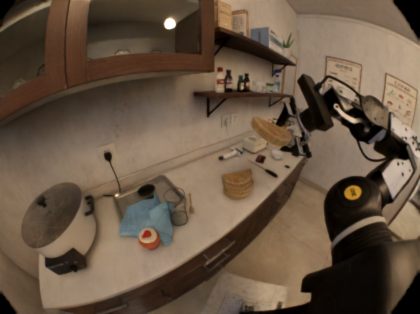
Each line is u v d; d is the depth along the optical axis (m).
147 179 0.734
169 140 0.755
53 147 0.379
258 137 1.082
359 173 1.111
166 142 0.748
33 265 0.287
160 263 0.357
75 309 0.161
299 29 1.122
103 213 0.506
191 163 0.875
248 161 0.889
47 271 0.184
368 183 0.111
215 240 0.448
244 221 0.629
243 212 0.544
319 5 0.608
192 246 0.419
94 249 0.351
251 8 0.659
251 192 0.645
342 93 0.166
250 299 0.442
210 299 0.468
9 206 0.210
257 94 0.754
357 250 0.070
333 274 0.076
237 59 0.805
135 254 0.372
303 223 1.272
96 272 0.278
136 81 0.523
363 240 0.071
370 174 0.133
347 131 1.166
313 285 0.098
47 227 0.210
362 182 0.122
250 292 0.482
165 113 0.677
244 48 0.703
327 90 0.202
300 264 0.873
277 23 0.881
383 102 0.628
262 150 1.023
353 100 0.151
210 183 0.711
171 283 0.466
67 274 0.223
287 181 0.948
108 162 0.580
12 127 0.201
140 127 0.624
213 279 0.883
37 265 0.317
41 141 0.330
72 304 0.138
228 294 0.481
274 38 0.688
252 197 0.616
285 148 0.346
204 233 0.465
